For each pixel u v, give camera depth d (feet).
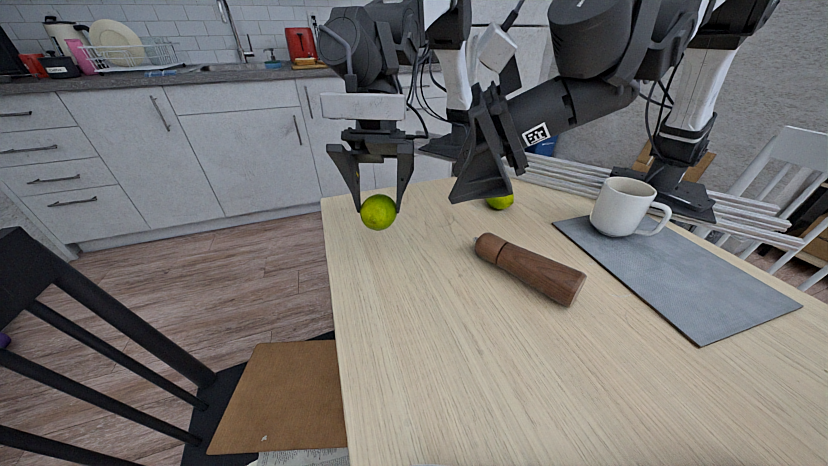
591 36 0.683
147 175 4.827
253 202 5.714
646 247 1.641
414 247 1.678
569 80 0.864
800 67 4.059
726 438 0.880
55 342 3.766
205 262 5.100
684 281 1.416
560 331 1.205
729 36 1.200
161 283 4.671
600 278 1.463
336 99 0.938
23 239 1.093
